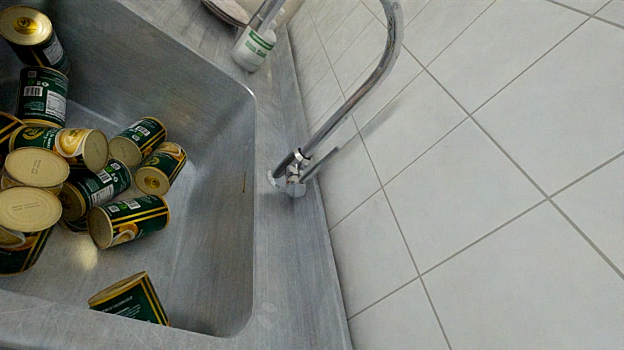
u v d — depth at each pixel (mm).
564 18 372
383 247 431
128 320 298
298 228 560
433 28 557
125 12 680
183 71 772
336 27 912
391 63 480
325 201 582
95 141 589
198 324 488
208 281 531
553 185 305
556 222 289
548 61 364
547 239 289
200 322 487
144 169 717
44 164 508
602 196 272
